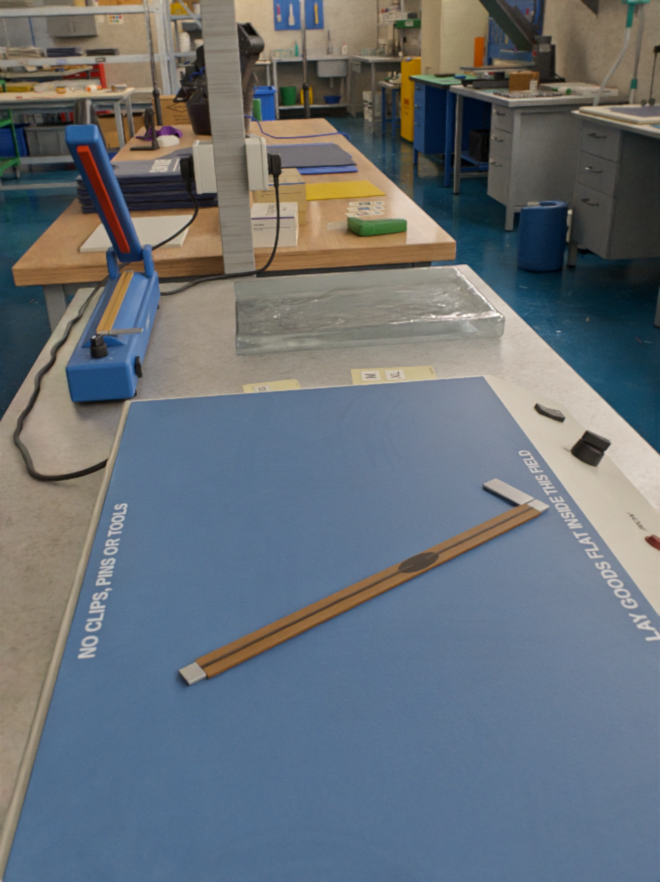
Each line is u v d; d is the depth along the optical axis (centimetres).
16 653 63.0
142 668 51.0
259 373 113.0
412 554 61.0
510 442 76.8
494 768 43.3
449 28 769.3
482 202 624.3
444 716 46.6
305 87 427.9
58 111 813.4
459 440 77.5
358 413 83.6
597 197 409.4
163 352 121.7
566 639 52.1
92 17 1192.9
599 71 546.7
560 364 112.4
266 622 54.6
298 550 62.0
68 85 796.1
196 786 42.9
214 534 64.3
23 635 64.9
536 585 57.2
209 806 41.7
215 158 149.0
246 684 49.4
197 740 45.6
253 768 43.8
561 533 62.9
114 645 53.0
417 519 65.3
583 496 68.7
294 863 38.7
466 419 81.5
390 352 118.6
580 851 38.8
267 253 166.3
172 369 115.4
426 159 833.1
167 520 66.4
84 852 39.6
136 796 42.4
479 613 54.7
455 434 78.6
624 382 307.4
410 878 37.9
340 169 256.1
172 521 66.2
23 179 799.7
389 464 73.7
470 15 766.3
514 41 601.0
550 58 587.9
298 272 174.8
